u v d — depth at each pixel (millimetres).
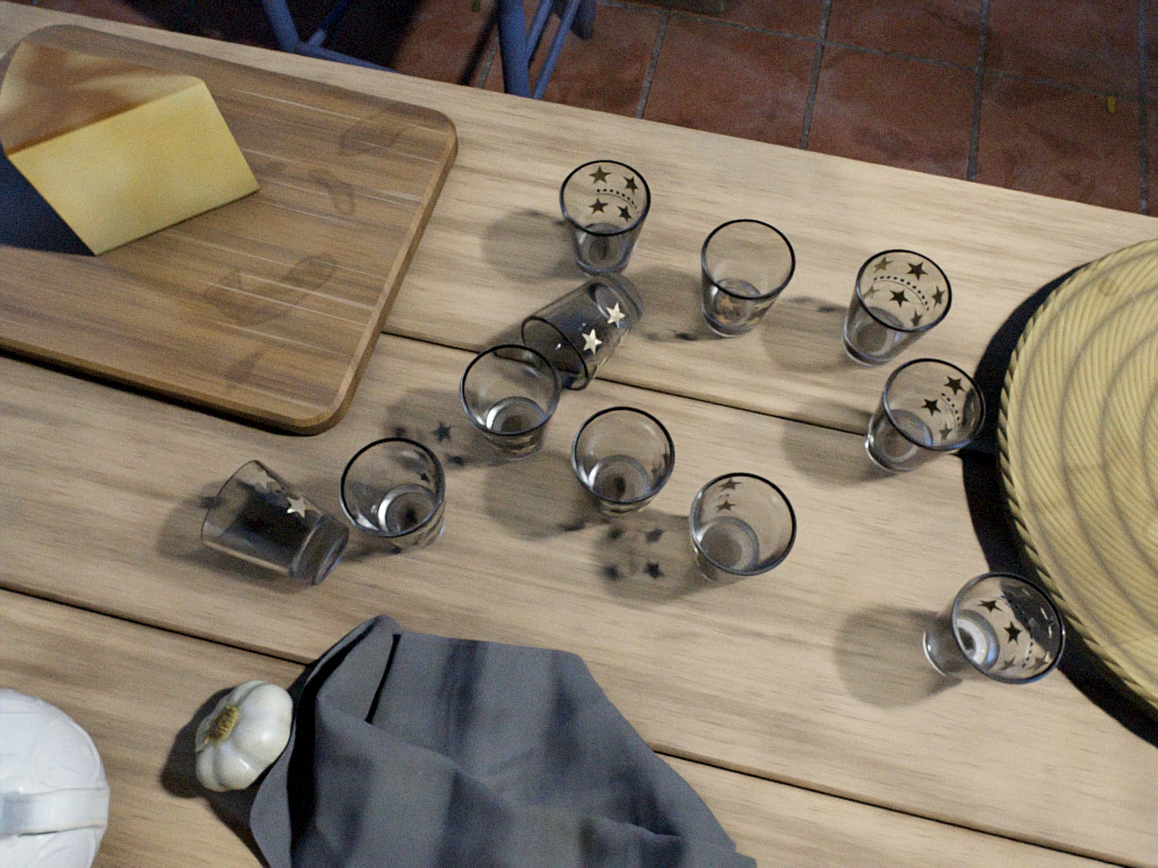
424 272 509
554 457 467
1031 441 446
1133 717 418
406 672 409
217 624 433
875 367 488
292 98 534
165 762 409
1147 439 446
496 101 557
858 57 1554
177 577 441
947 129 1494
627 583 441
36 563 444
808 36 1574
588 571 444
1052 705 420
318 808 379
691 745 413
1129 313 474
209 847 395
